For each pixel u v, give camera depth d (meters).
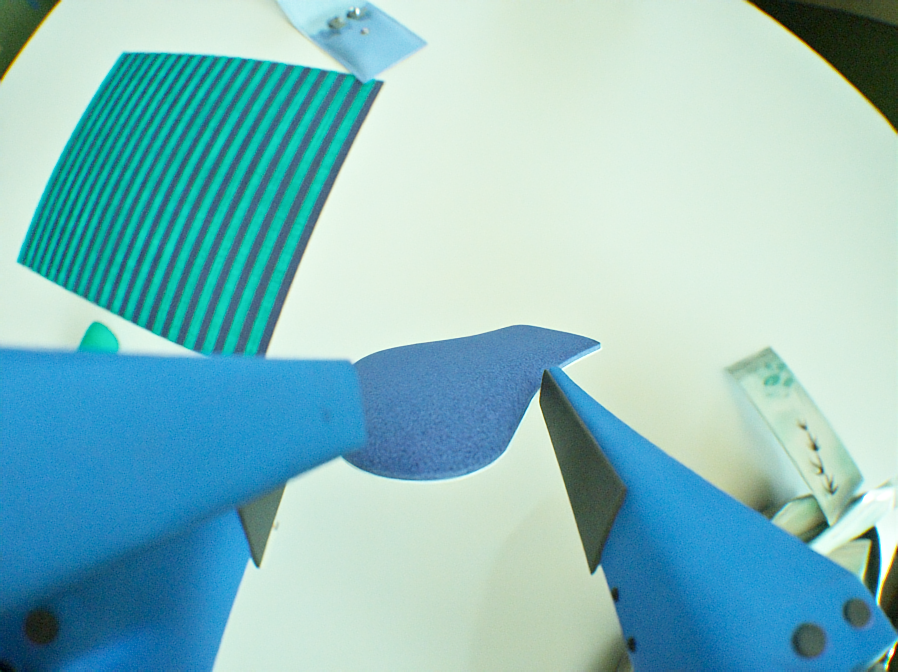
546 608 0.314
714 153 0.364
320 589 0.311
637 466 0.060
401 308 0.338
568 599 0.315
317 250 0.341
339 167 0.348
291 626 0.306
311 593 0.310
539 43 0.371
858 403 0.340
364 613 0.310
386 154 0.352
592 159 0.357
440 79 0.362
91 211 0.339
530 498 0.324
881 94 0.884
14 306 0.327
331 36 0.361
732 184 0.360
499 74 0.364
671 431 0.333
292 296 0.336
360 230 0.344
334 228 0.343
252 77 0.357
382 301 0.338
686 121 0.366
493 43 0.369
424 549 0.318
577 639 0.311
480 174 0.352
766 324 0.346
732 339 0.343
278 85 0.357
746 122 0.371
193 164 0.346
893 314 0.355
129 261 0.334
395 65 0.363
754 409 0.336
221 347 0.329
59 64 0.364
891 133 0.392
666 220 0.353
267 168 0.347
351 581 0.313
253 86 0.356
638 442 0.066
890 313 0.355
